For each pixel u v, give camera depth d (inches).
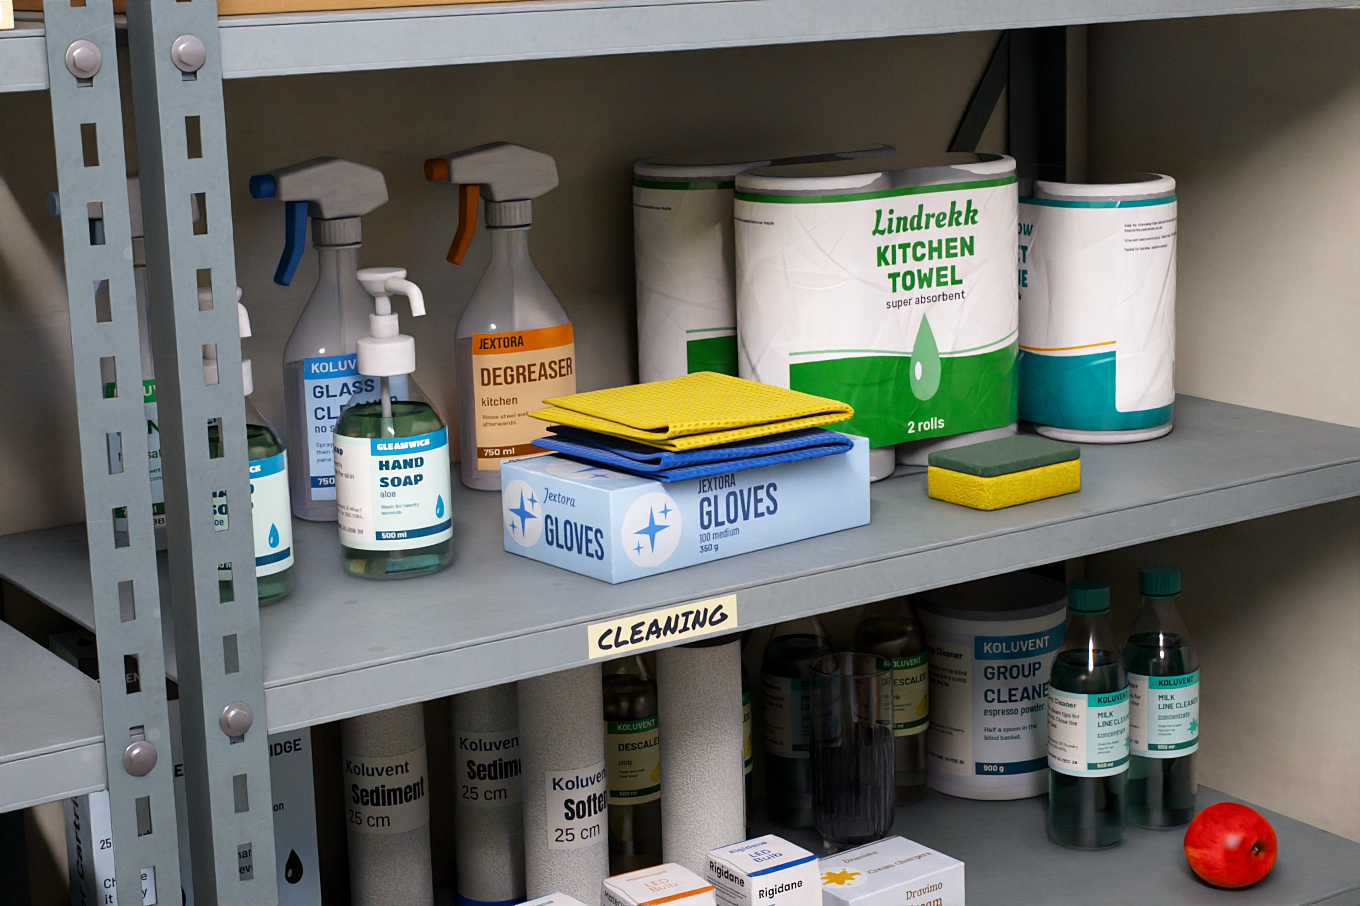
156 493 64.78
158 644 51.77
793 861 65.78
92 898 67.24
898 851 71.32
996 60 84.72
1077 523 66.21
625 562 60.58
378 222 72.76
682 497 61.44
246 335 57.39
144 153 50.94
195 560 51.93
